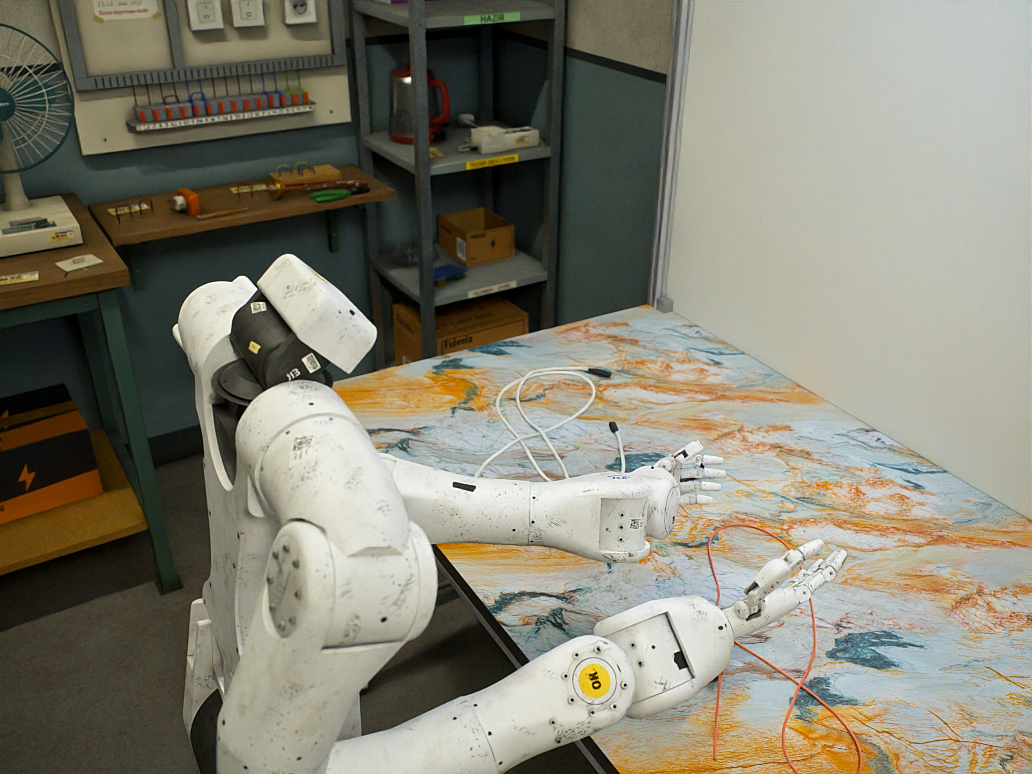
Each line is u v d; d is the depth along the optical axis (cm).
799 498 152.3
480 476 156.4
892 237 157.7
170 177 263.2
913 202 152.6
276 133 273.9
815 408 177.2
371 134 286.8
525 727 85.4
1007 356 144.7
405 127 275.4
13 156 218.5
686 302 209.3
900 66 148.6
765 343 190.5
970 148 141.7
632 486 113.5
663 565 137.4
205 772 103.0
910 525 146.5
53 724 210.5
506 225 304.9
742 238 188.9
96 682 221.2
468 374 186.9
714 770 106.7
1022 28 130.7
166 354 284.5
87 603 244.3
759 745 109.8
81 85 235.9
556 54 263.9
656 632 91.4
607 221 270.9
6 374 262.0
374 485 71.6
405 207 306.7
